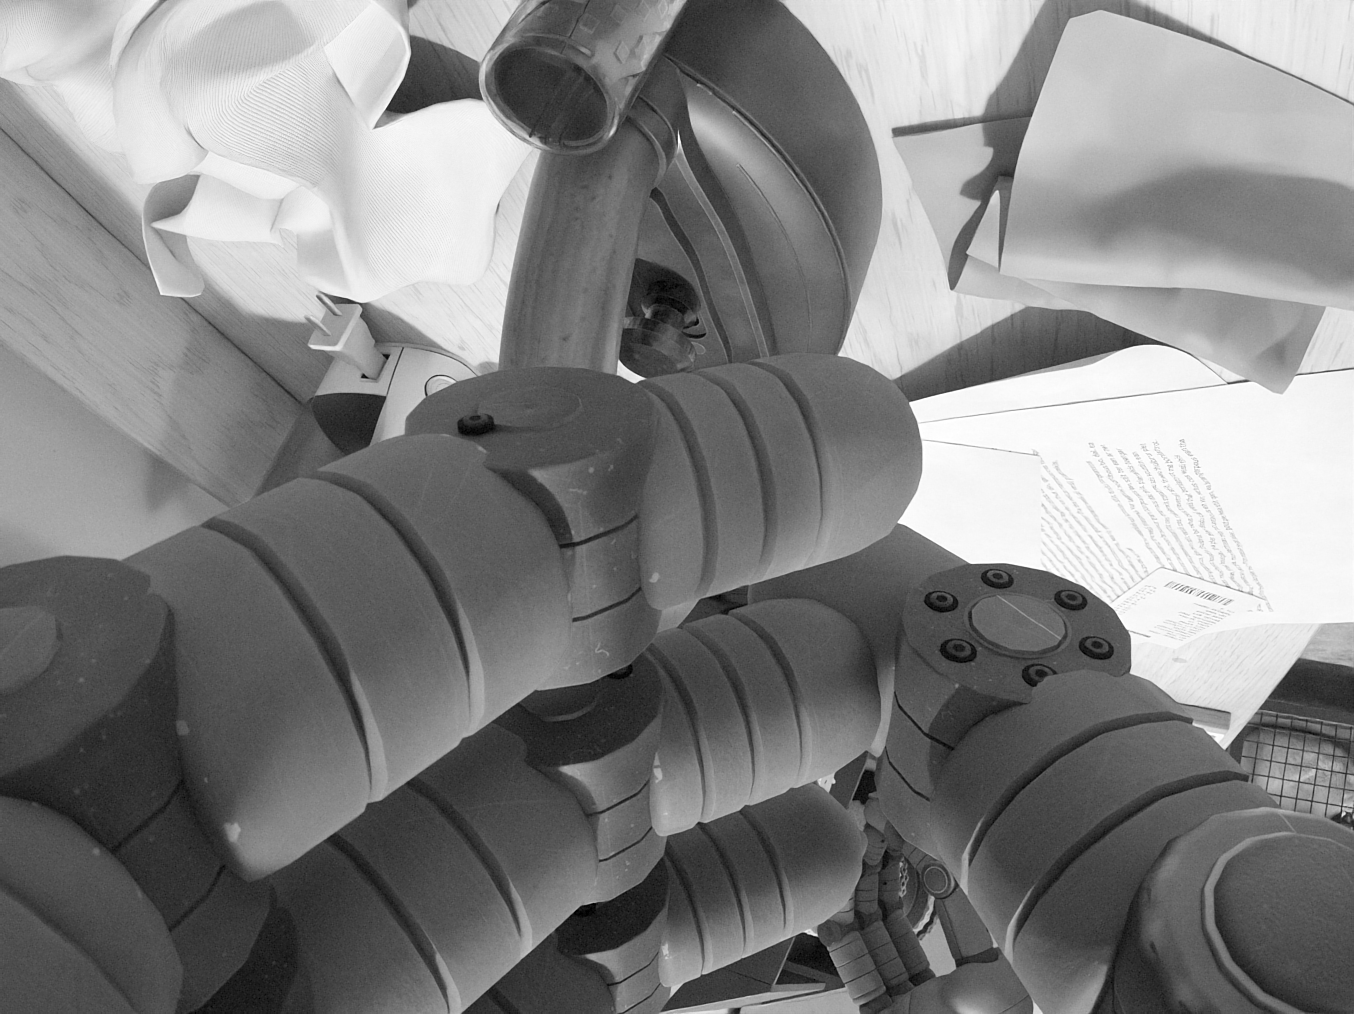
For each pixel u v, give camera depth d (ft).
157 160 0.827
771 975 3.467
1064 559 1.512
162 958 0.168
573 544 0.287
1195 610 1.512
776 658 0.393
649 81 0.653
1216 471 1.125
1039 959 0.293
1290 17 0.565
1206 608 1.490
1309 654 8.330
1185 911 0.247
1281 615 1.420
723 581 0.328
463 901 0.292
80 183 1.405
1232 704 1.884
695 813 0.374
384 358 1.587
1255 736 8.652
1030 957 0.298
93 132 0.888
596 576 0.296
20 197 1.361
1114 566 1.470
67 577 0.209
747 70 0.700
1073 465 1.238
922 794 0.394
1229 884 0.245
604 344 0.656
